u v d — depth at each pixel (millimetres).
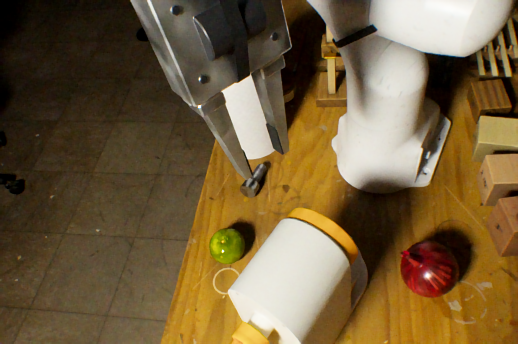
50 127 2237
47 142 2176
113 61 2473
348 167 779
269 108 416
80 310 1628
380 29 538
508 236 637
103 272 1703
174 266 1667
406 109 639
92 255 1756
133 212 1846
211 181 850
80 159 2074
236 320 685
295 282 489
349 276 550
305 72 986
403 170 738
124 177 1966
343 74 927
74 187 1979
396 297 666
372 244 721
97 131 2167
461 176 768
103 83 2375
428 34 496
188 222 1771
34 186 2021
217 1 325
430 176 766
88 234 1818
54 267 1753
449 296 656
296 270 495
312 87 955
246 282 501
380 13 519
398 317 649
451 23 475
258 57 365
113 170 2001
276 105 414
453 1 467
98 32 2660
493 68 862
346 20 564
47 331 1603
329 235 522
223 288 718
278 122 425
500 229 658
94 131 2170
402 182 758
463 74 903
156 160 1995
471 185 755
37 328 1616
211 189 839
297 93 952
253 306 503
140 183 1931
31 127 2259
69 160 2082
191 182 1888
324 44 800
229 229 732
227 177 850
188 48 329
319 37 1010
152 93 2267
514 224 623
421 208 745
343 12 557
